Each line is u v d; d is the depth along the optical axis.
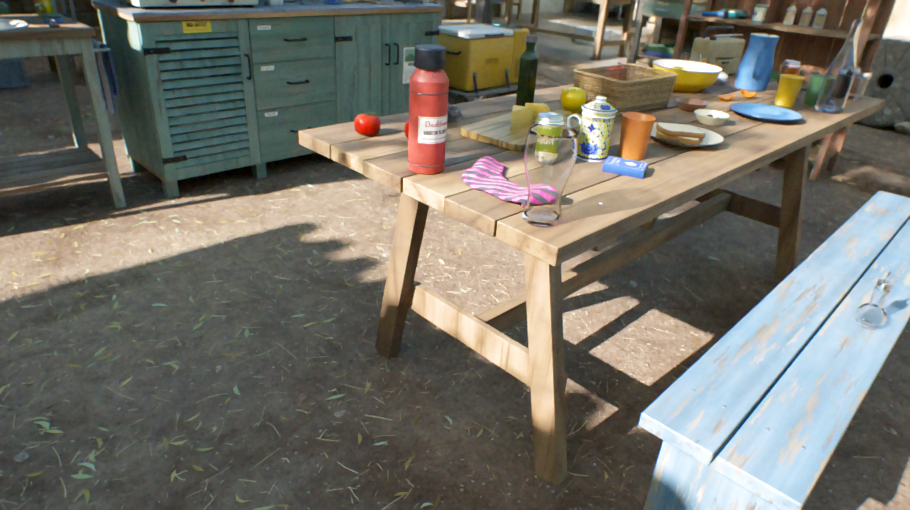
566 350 2.026
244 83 2.977
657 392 1.857
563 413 1.458
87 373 1.782
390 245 2.644
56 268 2.304
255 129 3.108
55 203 2.827
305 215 2.875
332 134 1.498
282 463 1.522
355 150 1.396
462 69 4.212
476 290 2.344
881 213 2.085
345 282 2.335
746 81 2.326
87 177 2.680
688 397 1.149
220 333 1.996
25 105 4.262
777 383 1.204
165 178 2.879
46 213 2.728
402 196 1.622
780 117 1.943
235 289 2.245
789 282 1.590
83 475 1.452
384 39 3.460
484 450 1.604
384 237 2.711
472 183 1.224
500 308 1.710
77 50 2.478
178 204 2.899
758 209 2.595
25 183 2.561
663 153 1.519
